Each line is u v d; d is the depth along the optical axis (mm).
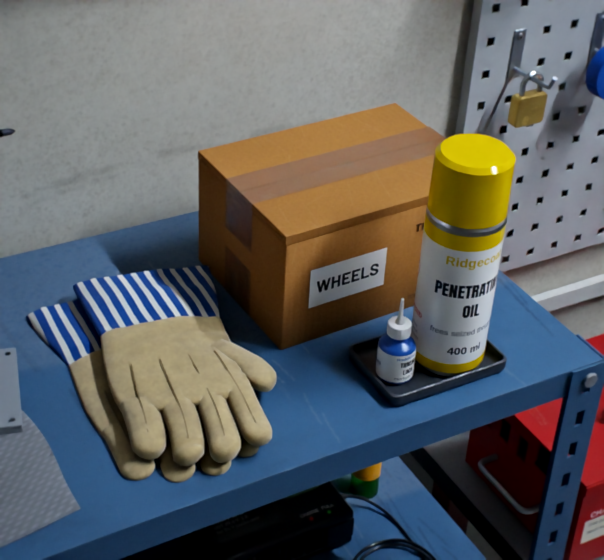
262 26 1207
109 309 1080
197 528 946
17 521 905
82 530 902
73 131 1165
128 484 941
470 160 954
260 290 1086
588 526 1415
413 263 1116
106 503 924
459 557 1366
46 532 899
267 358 1073
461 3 1317
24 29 1088
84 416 1001
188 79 1197
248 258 1090
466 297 1009
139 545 923
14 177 1160
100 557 908
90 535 898
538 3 1346
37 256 1183
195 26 1170
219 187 1104
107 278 1120
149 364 1021
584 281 1671
